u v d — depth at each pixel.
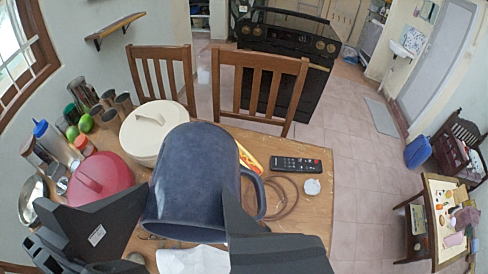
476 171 0.701
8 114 0.272
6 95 0.261
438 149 1.111
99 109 0.570
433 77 1.136
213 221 0.100
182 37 1.525
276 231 0.409
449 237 0.398
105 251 0.065
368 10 2.178
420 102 1.401
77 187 0.334
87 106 0.576
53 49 0.436
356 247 0.932
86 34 0.579
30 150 0.283
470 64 0.502
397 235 0.928
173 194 0.106
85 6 0.487
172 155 0.130
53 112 0.522
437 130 1.176
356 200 1.178
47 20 0.321
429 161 1.399
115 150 0.539
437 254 0.392
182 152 0.131
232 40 2.866
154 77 1.316
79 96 0.527
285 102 1.546
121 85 0.979
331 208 0.446
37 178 0.375
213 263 0.325
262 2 2.176
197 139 0.141
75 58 0.571
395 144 1.562
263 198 0.172
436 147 1.149
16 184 0.308
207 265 0.317
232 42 2.888
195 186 0.112
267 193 0.478
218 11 2.363
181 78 1.767
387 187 1.230
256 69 0.727
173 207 0.099
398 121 1.783
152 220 0.095
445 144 1.032
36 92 0.401
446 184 0.697
